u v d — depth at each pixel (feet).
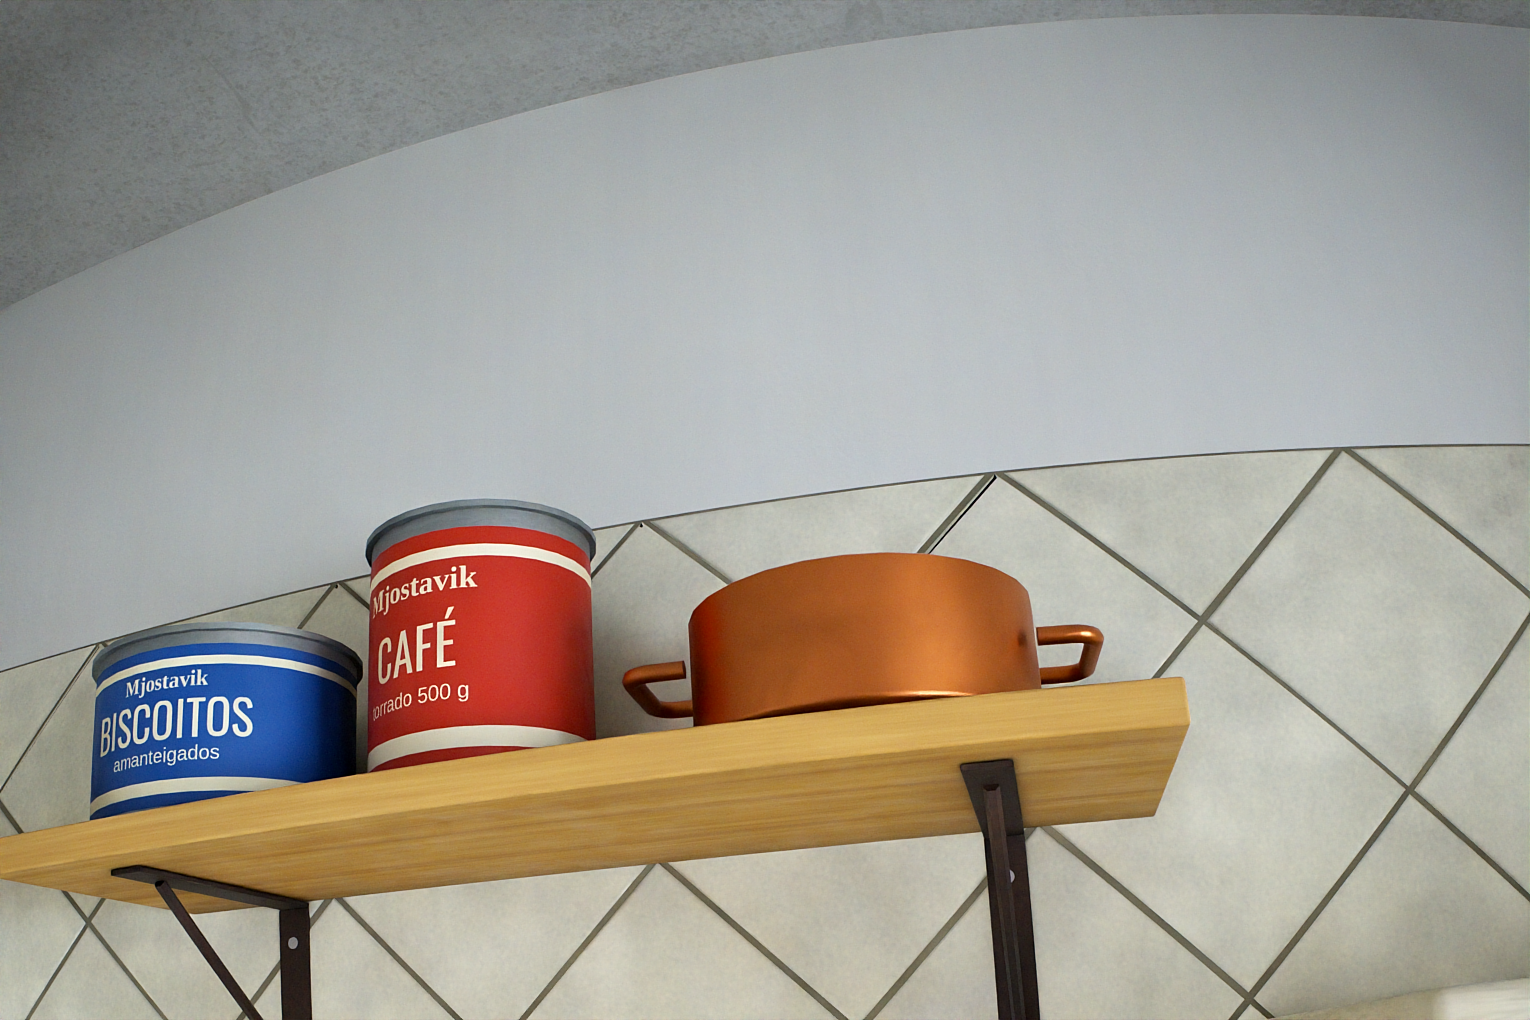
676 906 2.601
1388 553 2.330
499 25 2.572
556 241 2.855
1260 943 2.331
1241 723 2.376
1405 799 2.289
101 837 2.117
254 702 2.263
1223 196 2.482
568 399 2.792
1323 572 2.360
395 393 2.908
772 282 2.707
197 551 3.001
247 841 2.100
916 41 2.698
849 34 2.699
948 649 1.914
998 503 2.529
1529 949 2.197
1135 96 2.552
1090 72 2.584
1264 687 2.371
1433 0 2.306
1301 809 2.334
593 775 1.903
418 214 2.969
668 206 2.794
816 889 2.539
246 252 3.102
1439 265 2.349
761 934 2.555
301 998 2.774
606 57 2.744
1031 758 1.881
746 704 1.976
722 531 2.659
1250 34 2.498
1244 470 2.415
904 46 2.703
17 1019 2.989
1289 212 2.442
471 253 2.910
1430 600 2.302
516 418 2.818
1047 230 2.570
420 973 2.718
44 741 3.054
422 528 2.228
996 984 2.434
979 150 2.627
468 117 2.927
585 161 2.868
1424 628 2.301
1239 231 2.467
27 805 3.047
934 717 1.794
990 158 2.619
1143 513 2.457
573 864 2.564
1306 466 2.384
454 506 2.206
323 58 2.586
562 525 2.313
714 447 2.694
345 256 3.008
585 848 2.399
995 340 2.573
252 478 2.985
